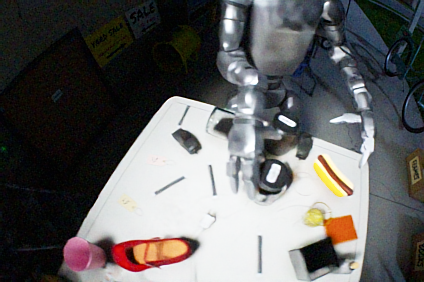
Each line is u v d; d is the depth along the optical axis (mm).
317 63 2148
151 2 1656
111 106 1602
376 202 1186
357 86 502
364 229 433
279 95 705
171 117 651
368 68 2201
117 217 462
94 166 1364
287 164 552
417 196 1127
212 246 431
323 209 474
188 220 466
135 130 1556
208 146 587
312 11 423
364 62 2286
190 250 388
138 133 1538
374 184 1268
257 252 418
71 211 882
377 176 1305
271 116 1637
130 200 489
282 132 481
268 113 1656
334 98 1794
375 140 1505
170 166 549
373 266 932
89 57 1236
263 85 412
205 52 2213
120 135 1529
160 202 490
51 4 785
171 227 455
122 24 1453
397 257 930
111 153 1431
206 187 515
